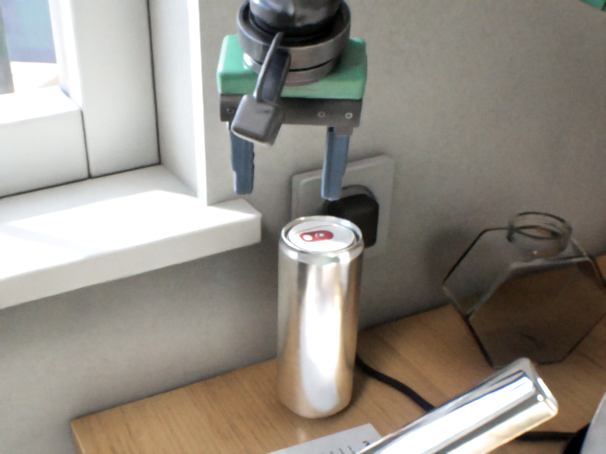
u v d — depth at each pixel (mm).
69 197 569
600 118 655
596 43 612
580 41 604
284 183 558
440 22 544
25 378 552
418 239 638
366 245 573
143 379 595
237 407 581
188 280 567
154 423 571
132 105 582
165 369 599
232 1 477
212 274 573
